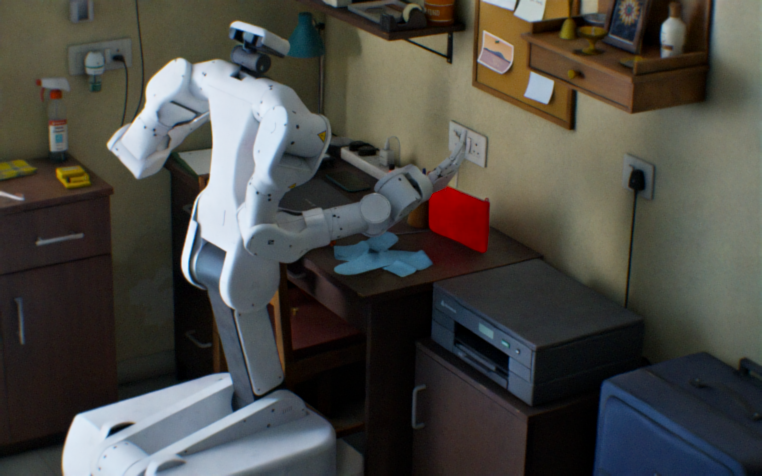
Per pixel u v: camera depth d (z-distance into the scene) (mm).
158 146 4449
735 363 3969
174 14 5070
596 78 3880
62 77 4863
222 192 4140
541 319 4037
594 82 3889
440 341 4249
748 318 3903
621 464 3813
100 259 4810
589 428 4042
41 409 4862
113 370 4952
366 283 4291
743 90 3784
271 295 4205
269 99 3965
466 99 4756
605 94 3862
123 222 5208
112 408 4418
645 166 4122
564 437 4006
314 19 5172
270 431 4329
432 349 4243
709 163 3929
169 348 5446
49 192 4703
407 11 4619
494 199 4724
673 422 3645
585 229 4389
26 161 4940
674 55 3819
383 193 4142
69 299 4797
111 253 5220
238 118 4057
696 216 4002
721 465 3520
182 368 5410
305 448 4252
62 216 4701
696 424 3619
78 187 4745
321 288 4461
